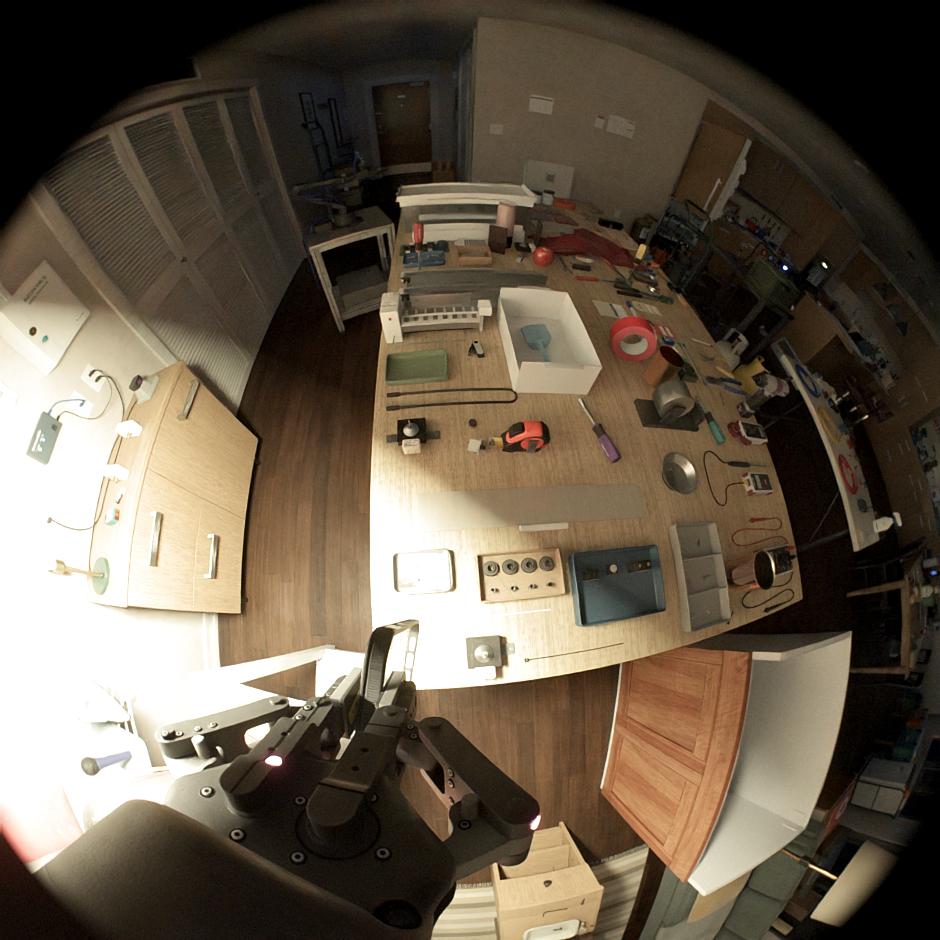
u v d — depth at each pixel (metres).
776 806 0.442
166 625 0.931
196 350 1.112
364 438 1.538
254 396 1.627
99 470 0.609
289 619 1.301
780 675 0.730
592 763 1.142
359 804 0.052
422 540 0.590
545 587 0.568
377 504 0.607
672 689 0.844
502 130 1.146
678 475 0.628
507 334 0.656
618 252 0.902
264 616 1.299
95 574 0.510
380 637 0.134
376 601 0.560
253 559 1.368
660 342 0.759
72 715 0.320
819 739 0.416
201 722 0.073
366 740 0.081
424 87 1.231
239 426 1.208
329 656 1.128
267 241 1.437
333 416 1.574
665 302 0.825
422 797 1.098
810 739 0.458
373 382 1.634
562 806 1.080
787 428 1.704
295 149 1.102
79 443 0.495
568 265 0.861
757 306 1.107
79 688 0.331
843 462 0.774
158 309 0.751
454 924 0.810
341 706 0.113
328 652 1.143
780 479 1.558
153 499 0.702
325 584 1.348
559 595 0.567
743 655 0.561
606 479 0.629
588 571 0.556
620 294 0.821
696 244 2.020
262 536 1.399
